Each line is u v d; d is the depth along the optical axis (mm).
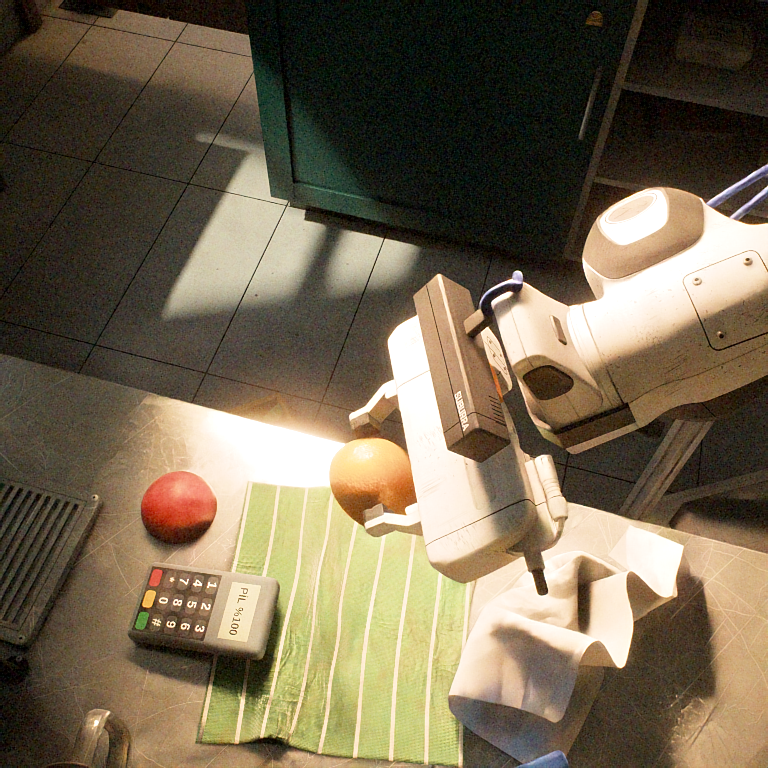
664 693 818
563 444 523
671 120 2001
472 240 2182
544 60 1703
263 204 2390
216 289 2222
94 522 902
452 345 505
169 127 2555
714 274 485
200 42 2780
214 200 2395
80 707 800
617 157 1973
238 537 894
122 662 824
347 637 834
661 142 2004
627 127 2030
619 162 1964
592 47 1641
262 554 885
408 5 1686
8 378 998
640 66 1746
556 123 1820
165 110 2596
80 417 971
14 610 831
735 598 870
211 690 810
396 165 2051
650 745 792
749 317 474
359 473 587
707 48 1707
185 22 2604
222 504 916
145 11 2612
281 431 966
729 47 1699
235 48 2766
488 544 507
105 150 2496
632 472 1954
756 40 1800
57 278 2231
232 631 805
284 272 2257
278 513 910
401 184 2099
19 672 813
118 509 910
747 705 813
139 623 820
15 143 2505
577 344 509
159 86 2657
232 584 831
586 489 1928
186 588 834
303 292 2222
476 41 1710
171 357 2102
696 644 844
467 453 484
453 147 1955
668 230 526
